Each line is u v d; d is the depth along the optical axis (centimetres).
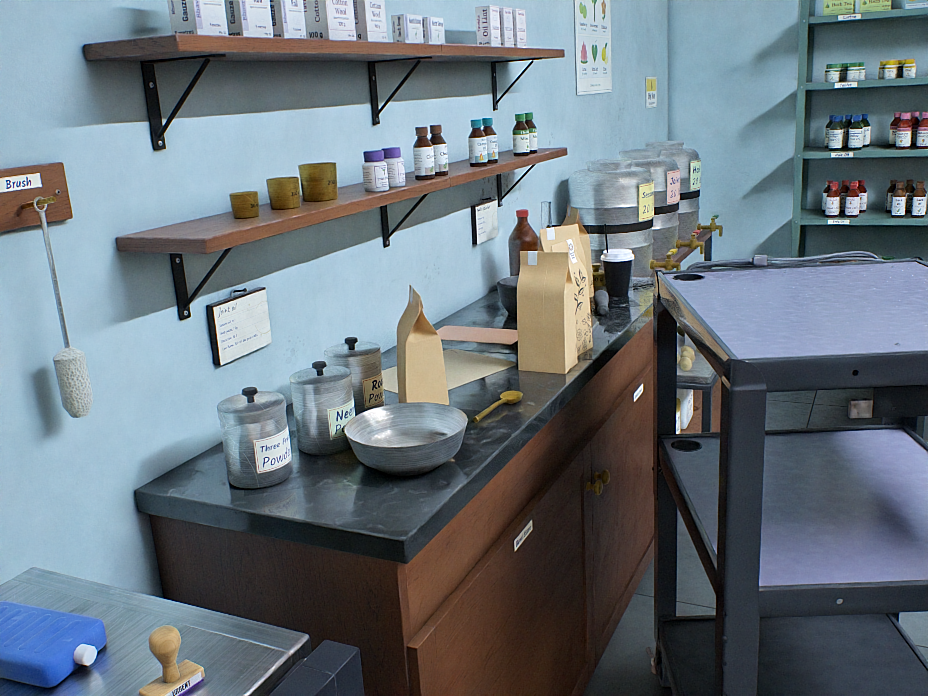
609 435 214.2
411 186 182.3
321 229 185.4
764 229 450.4
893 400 136.5
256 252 166.9
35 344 124.7
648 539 262.7
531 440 172.1
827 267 189.7
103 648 100.8
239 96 159.7
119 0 133.9
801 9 387.4
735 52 433.3
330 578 132.2
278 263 173.1
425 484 138.0
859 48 410.2
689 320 159.9
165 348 147.4
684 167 366.9
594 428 207.0
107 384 136.8
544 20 291.4
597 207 297.6
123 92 135.8
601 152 356.8
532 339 187.5
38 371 125.4
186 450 153.4
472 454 148.2
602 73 349.5
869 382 130.6
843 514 164.2
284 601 137.7
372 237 203.8
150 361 144.5
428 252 229.0
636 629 246.8
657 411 197.7
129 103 137.0
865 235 431.1
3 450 121.2
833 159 427.8
